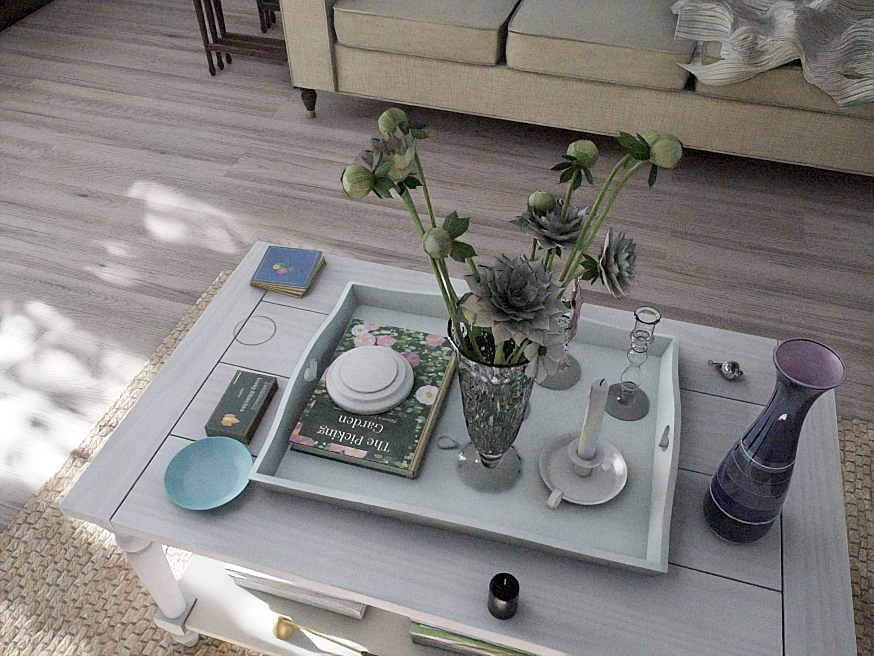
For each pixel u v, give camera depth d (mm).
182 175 2482
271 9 3160
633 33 2183
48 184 2453
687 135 2281
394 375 1108
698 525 992
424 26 2301
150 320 1999
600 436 1085
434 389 1121
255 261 1383
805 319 1979
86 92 2889
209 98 2847
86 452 1683
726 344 1223
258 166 2516
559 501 997
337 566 956
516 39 2242
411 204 733
